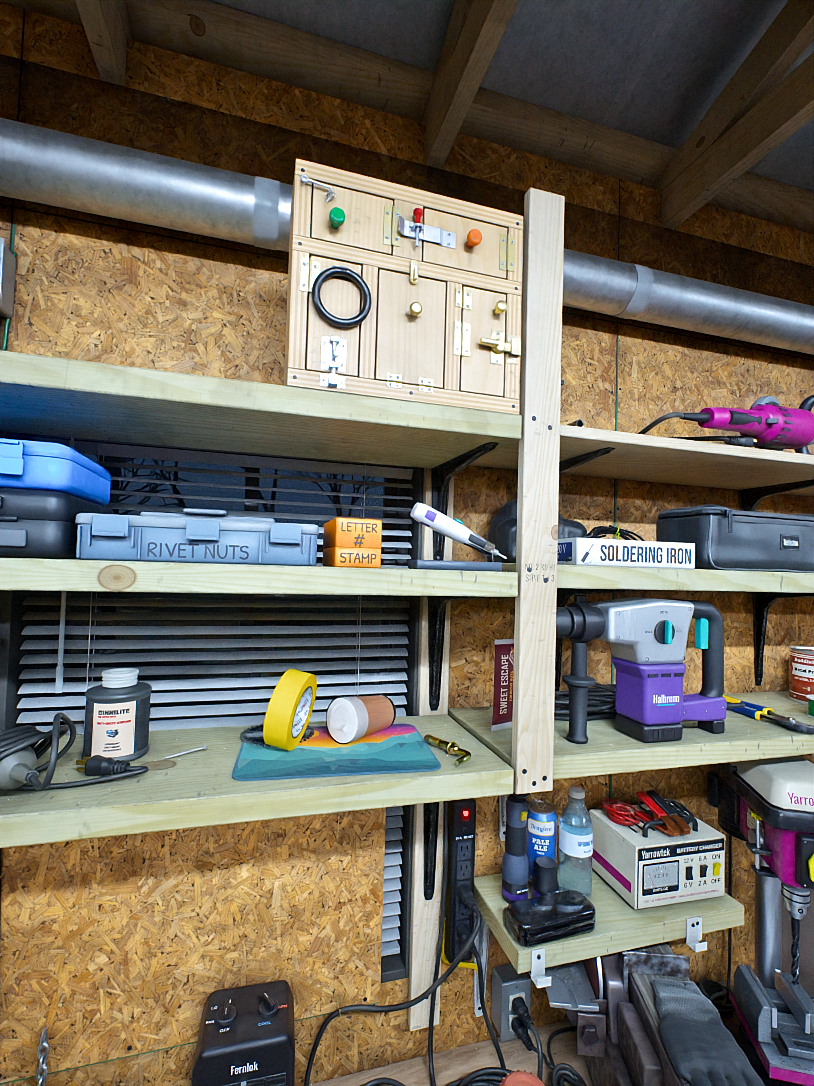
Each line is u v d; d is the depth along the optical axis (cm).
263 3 94.4
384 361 72.1
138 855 88.0
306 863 95.9
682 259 125.7
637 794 108.6
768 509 131.5
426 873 101.3
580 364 116.7
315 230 69.7
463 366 75.6
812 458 97.3
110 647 90.3
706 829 104.2
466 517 107.9
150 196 81.9
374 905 99.3
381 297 72.2
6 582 58.7
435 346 74.4
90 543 62.0
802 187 134.2
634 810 110.9
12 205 86.1
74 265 88.5
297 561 69.1
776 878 102.2
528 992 103.4
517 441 86.6
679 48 104.3
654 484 121.7
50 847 84.4
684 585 88.1
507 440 79.0
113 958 86.6
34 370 60.1
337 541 70.0
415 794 71.7
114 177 79.6
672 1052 76.2
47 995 83.8
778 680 131.0
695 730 95.6
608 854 104.5
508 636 109.9
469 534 77.7
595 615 85.7
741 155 103.4
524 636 77.1
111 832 61.1
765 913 102.7
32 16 87.7
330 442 83.8
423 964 100.9
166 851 89.3
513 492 111.1
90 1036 85.4
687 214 119.6
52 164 77.3
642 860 96.8
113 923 86.7
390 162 105.1
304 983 95.2
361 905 98.6
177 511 94.0
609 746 85.4
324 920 96.5
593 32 101.1
